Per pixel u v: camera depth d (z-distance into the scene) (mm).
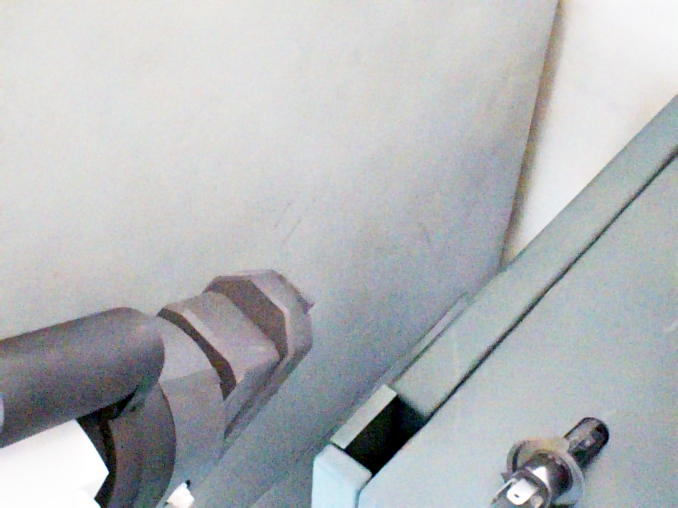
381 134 741
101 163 527
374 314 890
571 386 634
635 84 890
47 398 388
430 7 707
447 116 810
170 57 528
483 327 658
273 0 570
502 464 599
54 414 395
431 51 738
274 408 828
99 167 527
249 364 537
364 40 662
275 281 575
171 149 565
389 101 727
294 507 967
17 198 493
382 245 834
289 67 613
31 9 444
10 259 510
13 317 533
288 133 647
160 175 569
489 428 613
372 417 614
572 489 569
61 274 545
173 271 624
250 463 844
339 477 591
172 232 603
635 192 738
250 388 555
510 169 975
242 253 675
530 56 882
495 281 682
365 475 591
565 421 618
